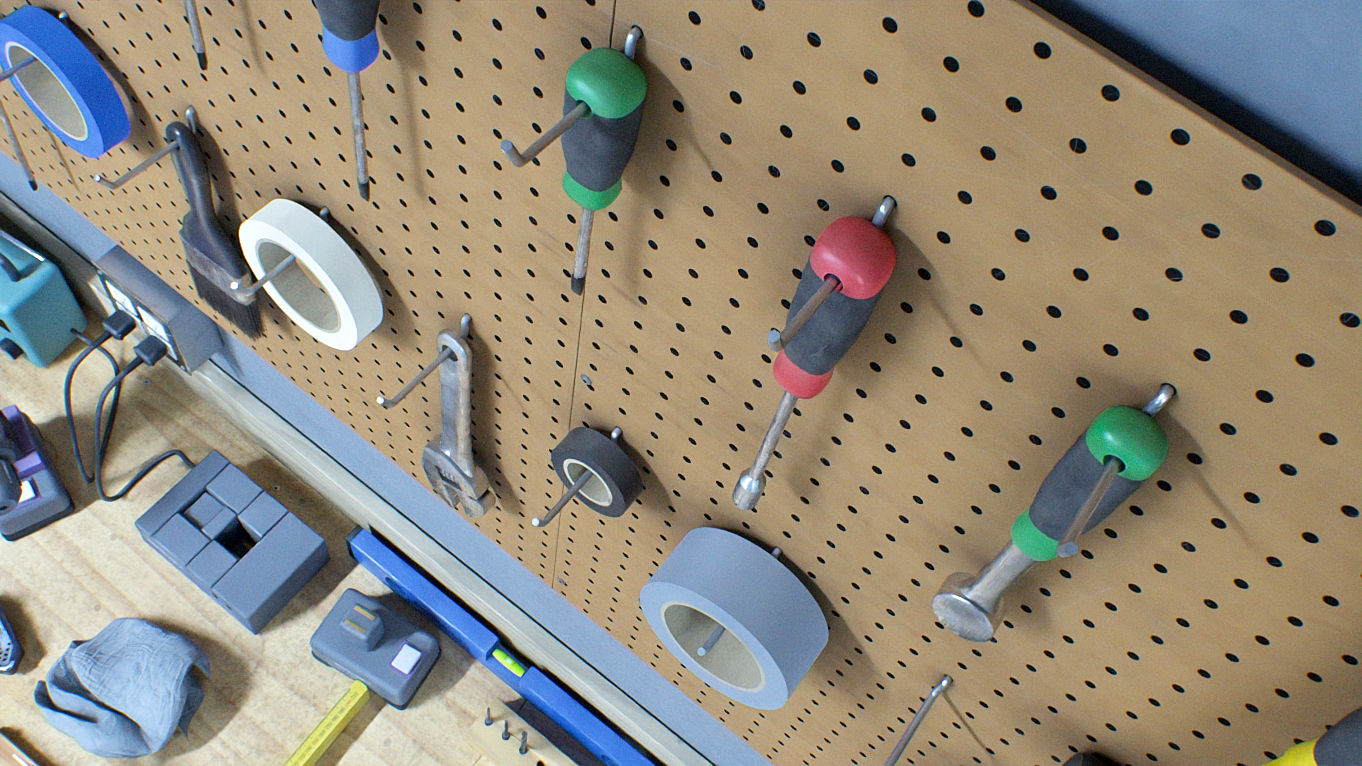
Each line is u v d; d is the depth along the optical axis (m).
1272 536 0.488
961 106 0.435
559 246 0.682
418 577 1.372
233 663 1.353
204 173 0.899
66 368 1.487
